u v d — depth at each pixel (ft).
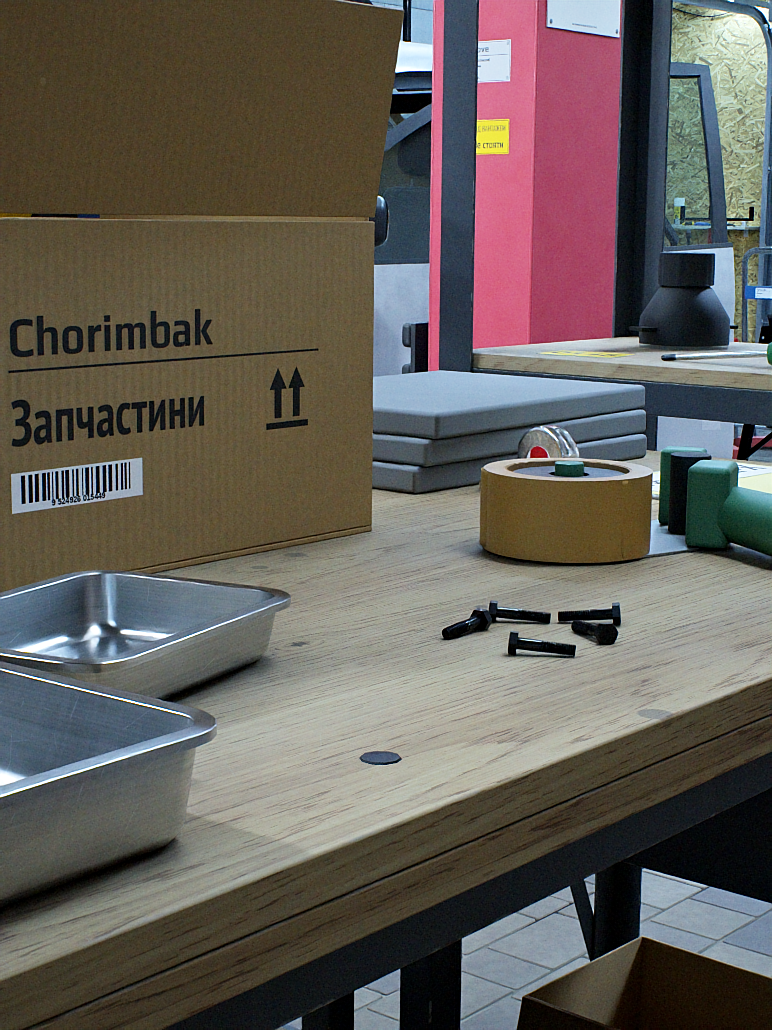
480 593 3.152
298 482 3.572
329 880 1.877
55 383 3.069
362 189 3.604
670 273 5.941
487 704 2.433
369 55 3.505
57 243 3.037
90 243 3.093
